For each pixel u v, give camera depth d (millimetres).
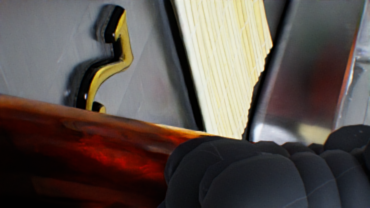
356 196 88
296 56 709
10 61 280
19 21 281
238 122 592
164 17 430
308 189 88
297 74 698
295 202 87
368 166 90
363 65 996
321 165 91
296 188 88
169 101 465
